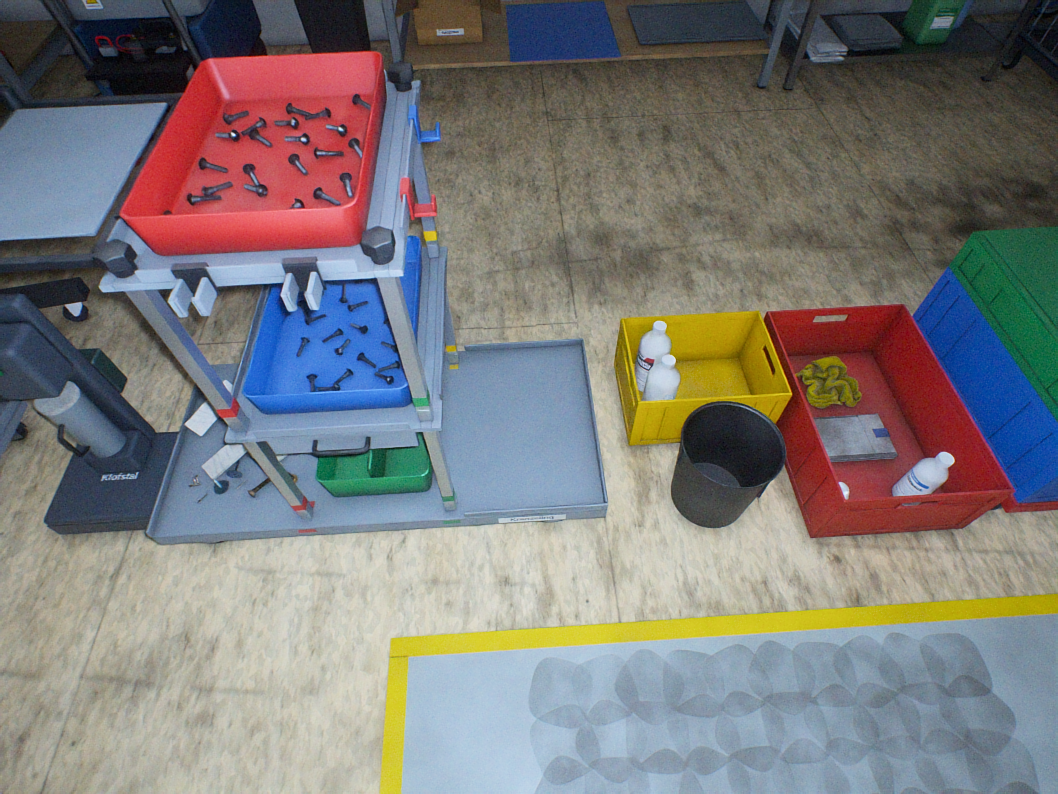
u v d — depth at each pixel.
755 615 1.427
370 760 1.268
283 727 1.306
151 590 1.487
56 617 1.452
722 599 1.453
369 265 0.793
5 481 1.673
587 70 2.987
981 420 1.529
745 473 1.589
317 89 1.036
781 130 2.646
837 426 1.691
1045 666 1.352
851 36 2.775
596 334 1.960
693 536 1.549
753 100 2.797
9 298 1.218
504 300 2.058
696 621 1.421
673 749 1.269
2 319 1.238
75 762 1.274
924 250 2.174
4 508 1.625
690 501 1.492
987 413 1.508
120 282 0.781
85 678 1.371
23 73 2.724
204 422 1.547
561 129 2.677
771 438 1.444
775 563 1.504
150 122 0.970
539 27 2.874
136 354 1.940
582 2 3.031
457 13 2.661
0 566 1.529
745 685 1.339
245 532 1.395
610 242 2.226
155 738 1.298
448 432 1.544
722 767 1.248
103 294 2.104
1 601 1.477
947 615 1.420
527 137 2.644
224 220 0.759
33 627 1.439
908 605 1.435
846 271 2.116
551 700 1.327
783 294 2.055
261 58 0.994
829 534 1.517
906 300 2.029
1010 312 1.421
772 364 1.704
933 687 1.331
